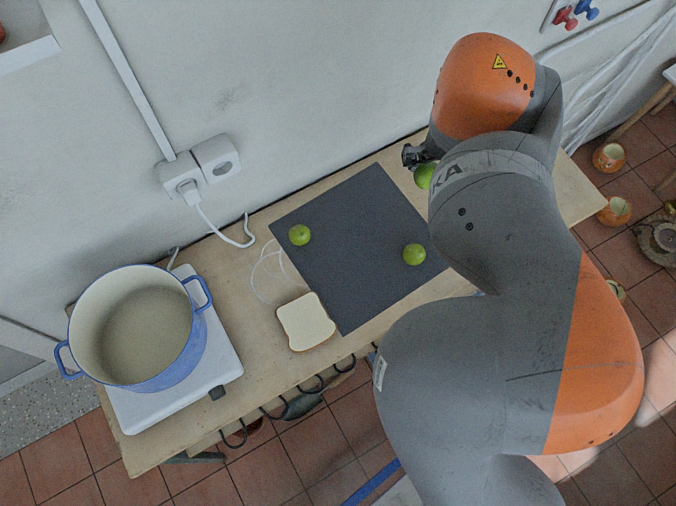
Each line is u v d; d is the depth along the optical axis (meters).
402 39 0.958
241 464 1.761
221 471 1.752
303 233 1.125
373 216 1.200
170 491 1.730
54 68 0.643
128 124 0.784
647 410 1.822
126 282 0.997
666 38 1.673
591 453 1.770
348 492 1.727
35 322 1.129
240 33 0.748
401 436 0.451
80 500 1.721
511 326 0.413
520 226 0.482
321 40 0.848
